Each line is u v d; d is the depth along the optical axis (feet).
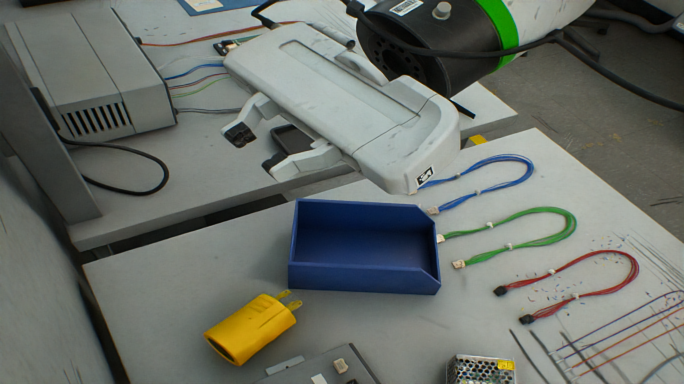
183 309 1.961
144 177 2.373
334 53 1.323
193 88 2.810
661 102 1.127
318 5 3.463
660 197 6.227
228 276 2.068
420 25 1.190
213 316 1.951
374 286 2.008
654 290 2.170
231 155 2.503
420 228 2.221
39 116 1.660
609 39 8.498
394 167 1.112
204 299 1.994
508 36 1.256
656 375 1.925
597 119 7.113
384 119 1.187
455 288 2.107
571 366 1.924
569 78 7.698
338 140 1.182
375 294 2.062
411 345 1.932
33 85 2.261
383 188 1.194
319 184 5.968
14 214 1.602
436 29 1.192
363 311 2.010
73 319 1.665
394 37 1.226
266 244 2.181
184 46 3.054
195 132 2.589
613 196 2.508
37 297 1.362
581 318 2.059
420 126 1.156
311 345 1.904
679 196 6.261
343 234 2.225
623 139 6.877
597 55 7.925
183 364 1.825
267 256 2.142
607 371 1.921
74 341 1.521
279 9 3.396
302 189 5.900
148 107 2.409
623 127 7.041
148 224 2.240
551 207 2.422
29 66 2.344
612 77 1.214
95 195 2.285
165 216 2.245
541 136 2.758
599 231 2.358
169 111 2.485
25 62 2.360
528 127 6.897
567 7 1.304
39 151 1.777
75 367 1.378
